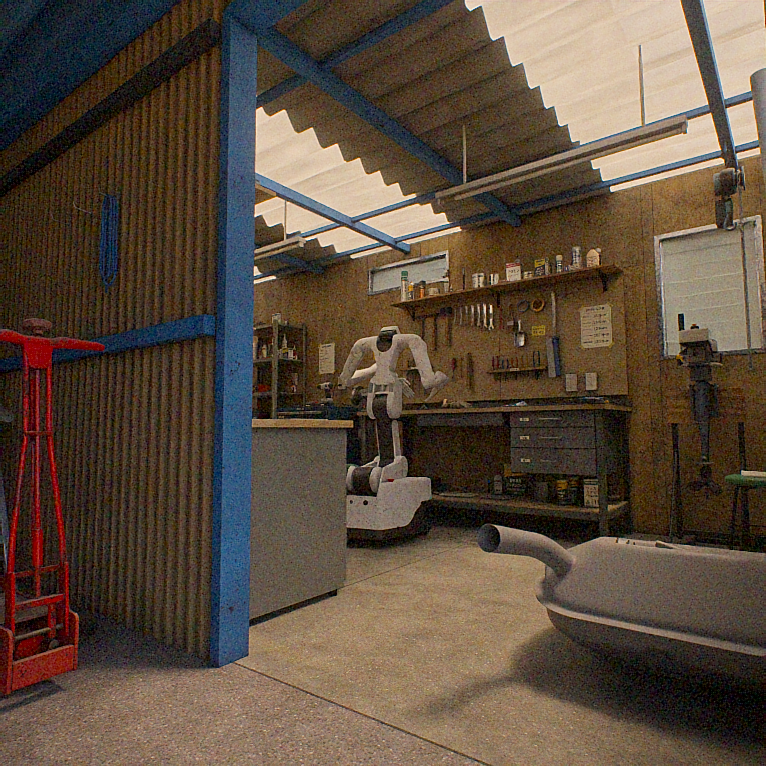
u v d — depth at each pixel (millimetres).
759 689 1308
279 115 3029
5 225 2922
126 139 2162
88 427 2224
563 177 3616
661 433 3581
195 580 1726
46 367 1554
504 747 1192
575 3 2248
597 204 3926
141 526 1926
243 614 1680
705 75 2472
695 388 3150
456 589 2374
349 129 3052
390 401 3569
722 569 1341
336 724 1289
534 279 3931
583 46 2455
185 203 1870
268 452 2031
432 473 4627
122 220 2134
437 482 4256
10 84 2706
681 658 1321
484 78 2592
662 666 1455
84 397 2236
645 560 1452
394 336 3687
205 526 1699
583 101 2867
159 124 2008
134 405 1998
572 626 1489
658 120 2946
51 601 1466
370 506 3245
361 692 1446
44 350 1557
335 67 2544
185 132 1930
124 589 1986
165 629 1784
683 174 3667
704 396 3115
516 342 4165
